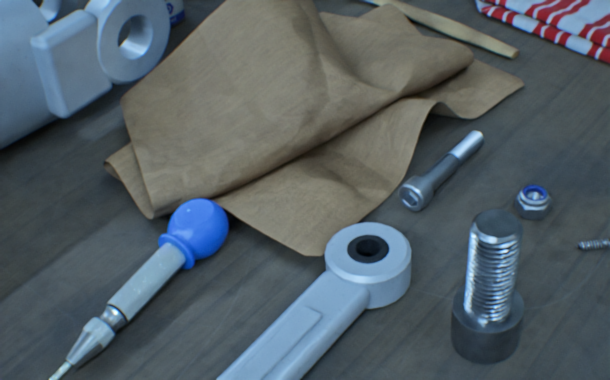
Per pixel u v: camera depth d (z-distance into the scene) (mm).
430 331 365
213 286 394
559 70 512
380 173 446
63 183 461
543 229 407
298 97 439
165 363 362
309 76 442
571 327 360
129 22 595
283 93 445
